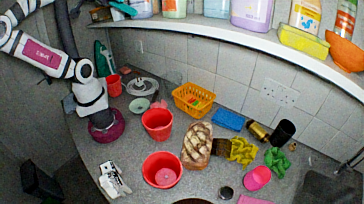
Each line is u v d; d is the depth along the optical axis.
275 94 0.429
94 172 0.360
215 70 0.565
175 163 0.359
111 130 0.463
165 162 0.383
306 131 0.397
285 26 0.146
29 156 0.642
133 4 0.340
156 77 0.847
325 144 0.342
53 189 0.664
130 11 0.261
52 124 0.899
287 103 0.409
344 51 0.099
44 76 0.728
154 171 0.375
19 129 0.549
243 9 0.203
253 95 0.505
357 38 0.133
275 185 0.320
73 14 0.222
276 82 0.406
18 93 0.517
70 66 0.284
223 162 0.417
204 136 0.386
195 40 0.546
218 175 0.381
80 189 0.900
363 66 0.074
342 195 0.191
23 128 0.593
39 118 0.760
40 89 0.721
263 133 0.448
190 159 0.345
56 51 0.231
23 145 0.583
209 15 0.342
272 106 0.468
